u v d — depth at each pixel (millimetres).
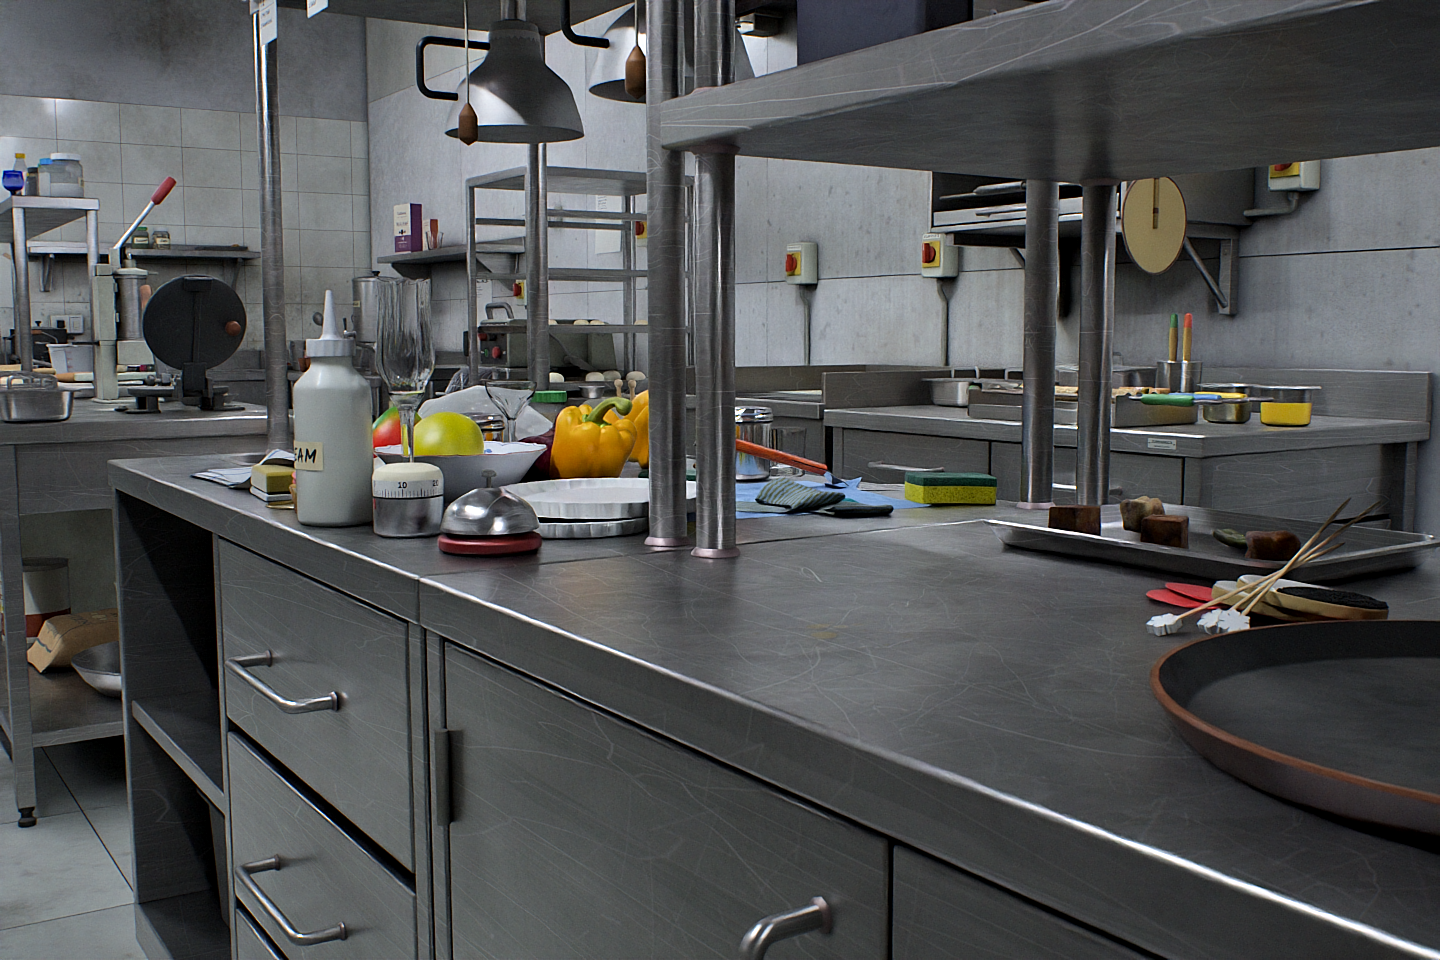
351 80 7749
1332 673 722
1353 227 2989
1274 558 1016
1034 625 866
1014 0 970
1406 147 1106
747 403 3630
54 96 6942
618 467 1499
